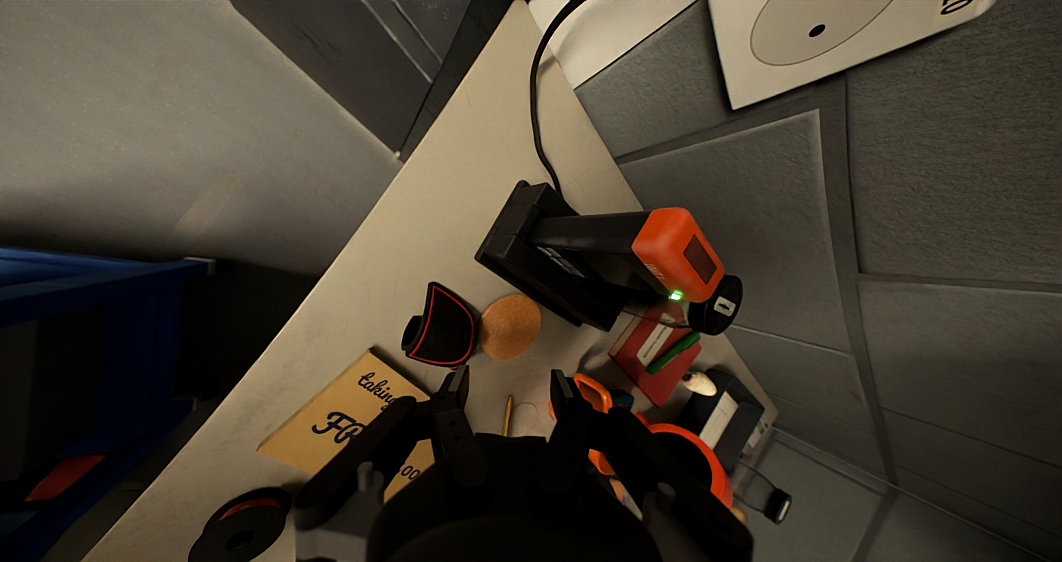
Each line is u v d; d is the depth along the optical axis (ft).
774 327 1.556
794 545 3.232
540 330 1.128
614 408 0.433
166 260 2.289
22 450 1.544
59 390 1.610
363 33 1.413
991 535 2.747
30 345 1.461
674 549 0.262
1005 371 1.087
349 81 1.976
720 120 0.787
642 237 0.462
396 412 0.406
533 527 0.167
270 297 2.622
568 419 0.374
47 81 1.945
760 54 0.619
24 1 1.881
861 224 0.847
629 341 1.365
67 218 2.073
